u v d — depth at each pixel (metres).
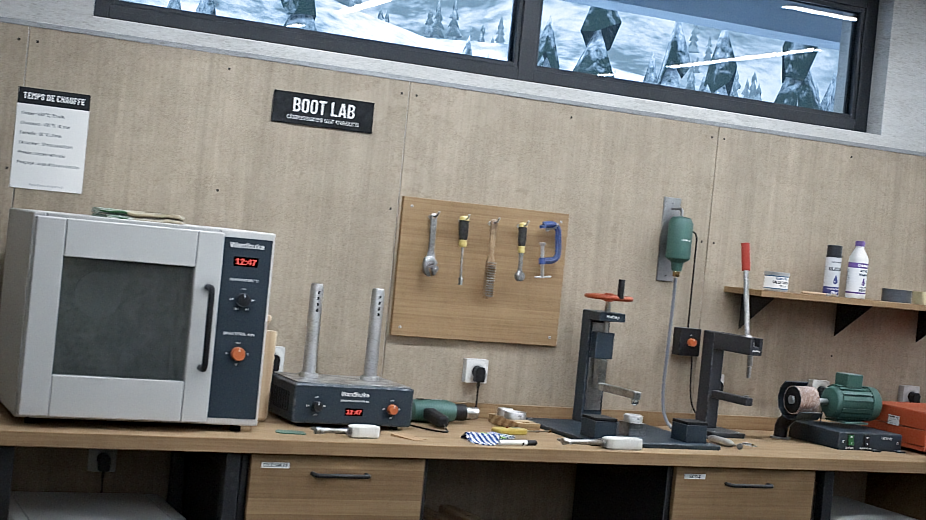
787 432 5.508
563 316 5.139
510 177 5.029
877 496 5.538
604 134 5.173
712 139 5.360
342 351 4.807
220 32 4.676
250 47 4.632
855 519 5.025
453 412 4.754
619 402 5.250
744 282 5.115
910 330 5.783
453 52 5.023
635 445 4.555
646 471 4.746
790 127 5.500
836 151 5.593
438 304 4.920
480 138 4.976
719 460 4.655
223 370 4.076
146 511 4.194
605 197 5.187
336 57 4.751
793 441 5.231
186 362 3.995
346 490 4.171
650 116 5.245
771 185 5.477
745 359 5.465
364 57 4.790
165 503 4.336
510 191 5.032
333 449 4.117
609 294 4.999
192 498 4.490
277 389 4.470
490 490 5.054
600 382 5.011
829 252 5.495
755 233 5.457
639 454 4.532
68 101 4.404
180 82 4.545
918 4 5.723
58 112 4.394
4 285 4.221
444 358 4.959
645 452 4.542
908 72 5.718
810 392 5.177
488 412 5.019
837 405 5.217
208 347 3.963
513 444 4.400
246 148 4.642
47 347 3.840
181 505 4.554
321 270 4.764
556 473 5.157
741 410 5.469
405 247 4.861
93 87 4.437
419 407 4.705
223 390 4.078
